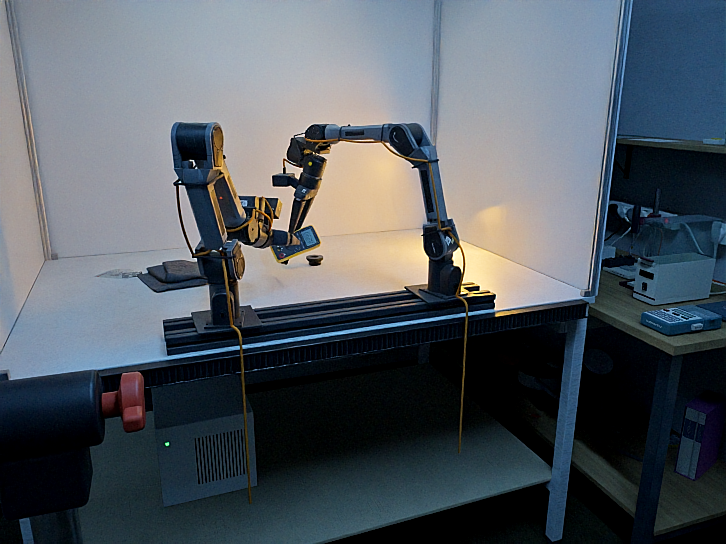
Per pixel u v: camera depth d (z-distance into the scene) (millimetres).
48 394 436
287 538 1560
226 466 1716
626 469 1975
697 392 2141
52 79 1845
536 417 2297
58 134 1891
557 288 1686
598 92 1540
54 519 463
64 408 435
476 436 2037
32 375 1144
